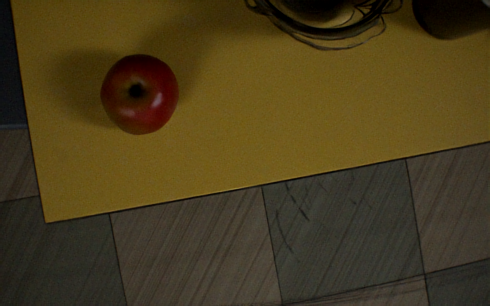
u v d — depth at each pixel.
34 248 1.249
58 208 0.529
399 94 0.560
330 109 0.554
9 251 1.244
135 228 1.270
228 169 0.544
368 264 1.313
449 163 1.336
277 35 0.552
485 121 0.568
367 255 1.313
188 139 0.542
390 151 0.558
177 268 1.275
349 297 1.307
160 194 0.538
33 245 1.249
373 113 0.558
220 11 0.548
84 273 1.257
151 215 1.274
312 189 1.306
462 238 1.334
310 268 1.301
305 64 0.553
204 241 1.282
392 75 0.560
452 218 1.333
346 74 0.556
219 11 0.548
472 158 1.342
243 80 0.548
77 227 1.259
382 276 1.315
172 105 0.499
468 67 0.568
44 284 1.248
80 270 1.256
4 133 1.250
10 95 0.806
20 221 1.248
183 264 1.277
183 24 0.544
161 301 1.270
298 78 0.552
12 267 1.243
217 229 1.285
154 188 0.538
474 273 1.334
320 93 0.554
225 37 0.547
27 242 1.248
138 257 1.268
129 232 1.268
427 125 0.562
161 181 0.538
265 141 0.548
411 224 1.324
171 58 0.542
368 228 1.315
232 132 0.545
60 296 1.251
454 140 0.564
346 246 1.309
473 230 1.337
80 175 0.532
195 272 1.278
